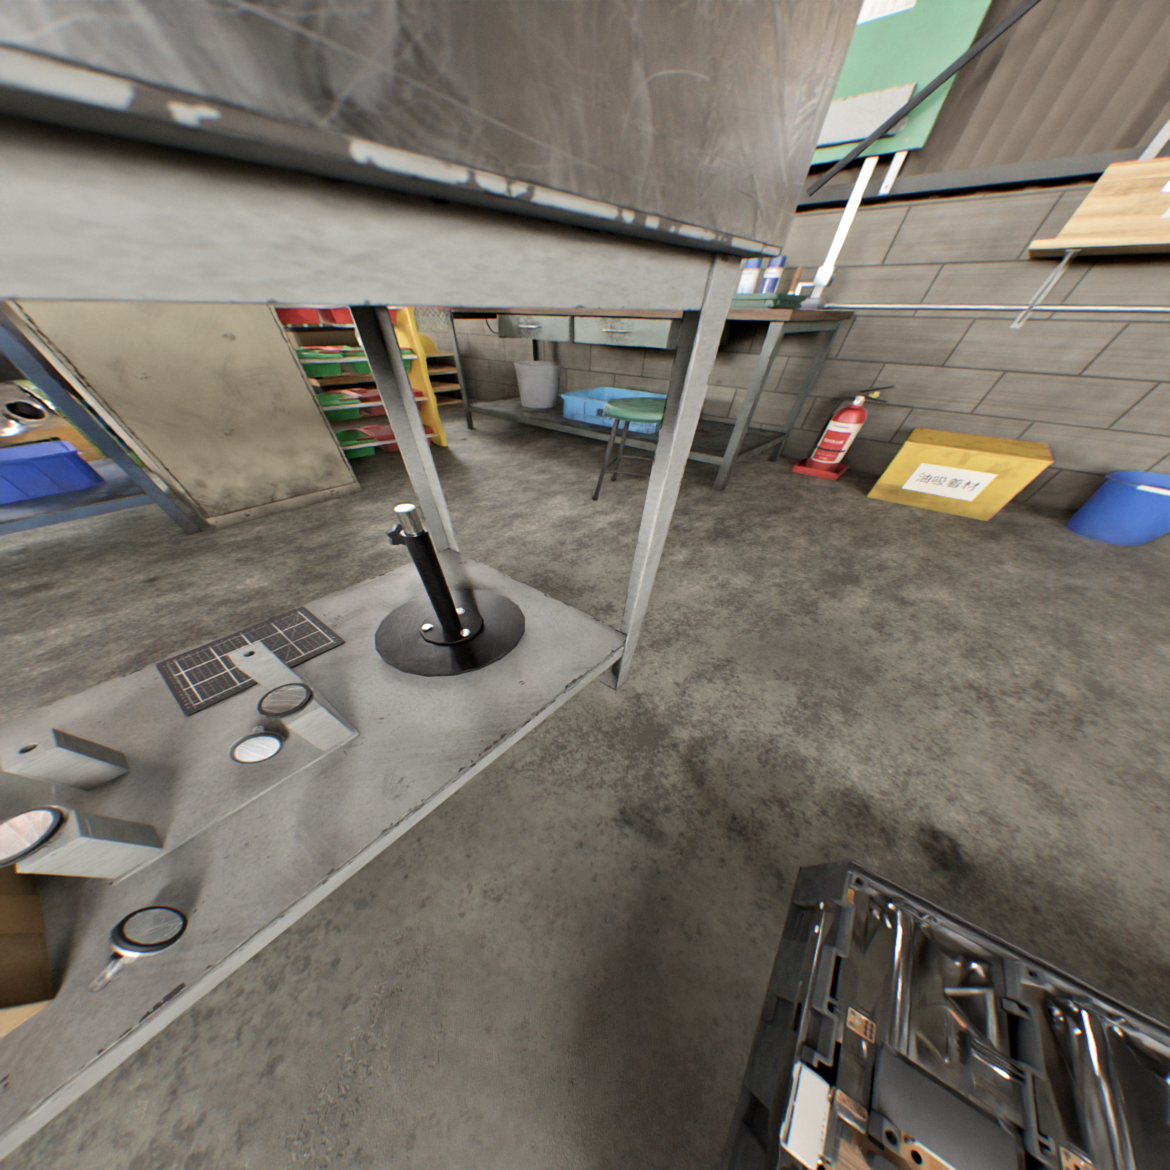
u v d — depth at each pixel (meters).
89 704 0.602
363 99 0.112
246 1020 0.457
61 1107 0.319
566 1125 0.401
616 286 0.243
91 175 0.102
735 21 0.176
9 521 1.099
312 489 1.593
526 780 0.693
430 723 0.582
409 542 0.546
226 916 0.396
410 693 0.627
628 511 1.619
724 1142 0.394
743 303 1.381
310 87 0.105
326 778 0.513
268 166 0.122
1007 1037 0.376
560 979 0.488
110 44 0.083
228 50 0.093
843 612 1.093
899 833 0.631
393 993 0.476
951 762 0.732
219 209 0.120
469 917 0.537
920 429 1.726
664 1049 0.443
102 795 0.486
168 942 0.361
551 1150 0.389
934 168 1.417
